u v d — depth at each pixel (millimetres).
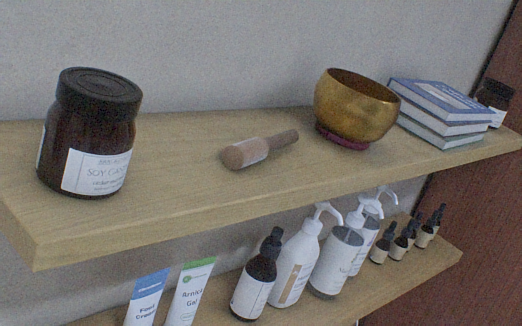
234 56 781
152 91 710
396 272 1253
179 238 905
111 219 496
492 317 1465
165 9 659
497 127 1280
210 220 582
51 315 787
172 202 555
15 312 734
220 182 623
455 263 1521
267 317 977
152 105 722
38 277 733
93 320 836
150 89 706
